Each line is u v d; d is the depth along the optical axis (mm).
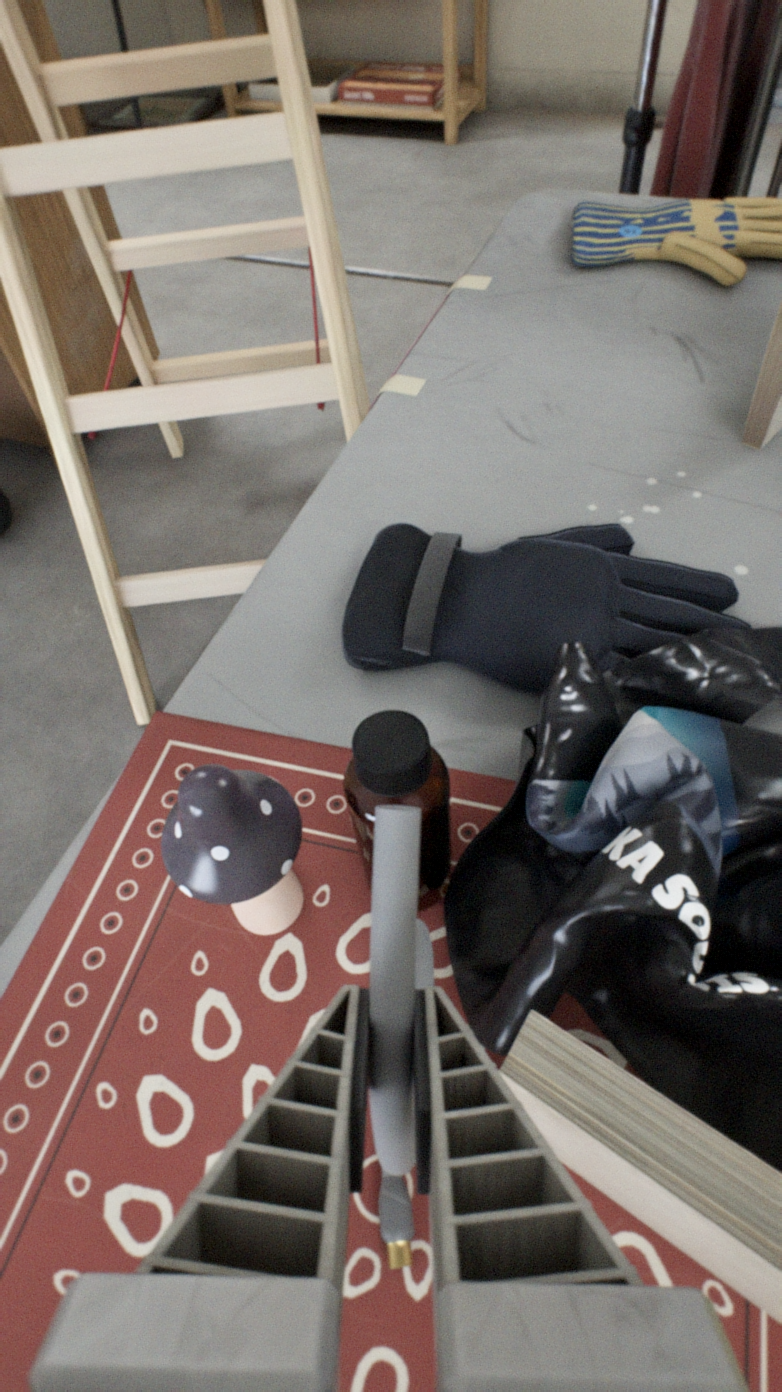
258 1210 95
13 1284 313
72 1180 333
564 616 449
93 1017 372
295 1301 79
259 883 315
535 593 459
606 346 671
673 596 477
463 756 441
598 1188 311
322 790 435
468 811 420
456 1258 88
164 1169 332
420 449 608
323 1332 76
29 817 1299
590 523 544
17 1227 324
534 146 2748
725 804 353
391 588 481
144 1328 76
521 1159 104
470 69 2911
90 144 900
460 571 486
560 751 356
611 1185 275
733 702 411
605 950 335
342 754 448
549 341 682
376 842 137
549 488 569
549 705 364
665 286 720
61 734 1396
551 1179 103
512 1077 247
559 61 2809
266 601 525
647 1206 261
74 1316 77
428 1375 287
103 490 1799
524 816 413
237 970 380
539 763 356
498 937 376
